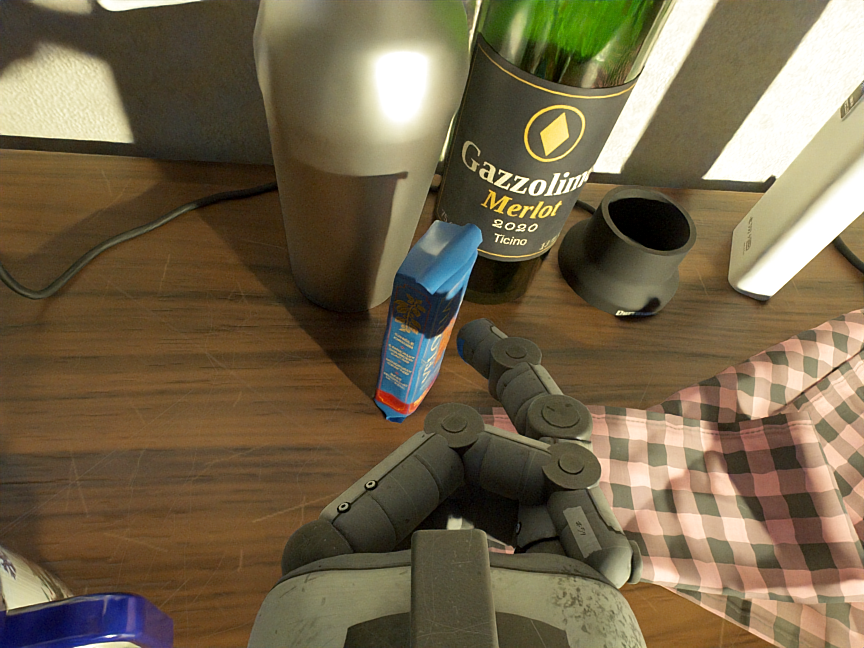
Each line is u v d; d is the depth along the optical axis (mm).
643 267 337
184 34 329
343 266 288
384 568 124
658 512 285
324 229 266
